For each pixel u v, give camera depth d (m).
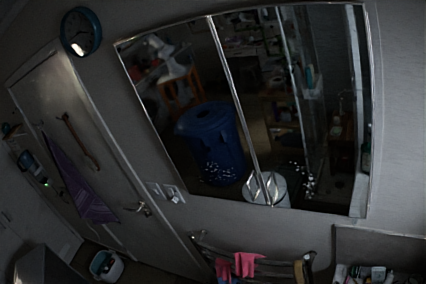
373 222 0.989
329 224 1.099
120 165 1.364
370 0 0.437
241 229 1.380
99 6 0.652
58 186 2.041
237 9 0.550
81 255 2.882
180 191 1.323
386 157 0.757
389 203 0.886
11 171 2.034
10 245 2.071
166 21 0.658
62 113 1.204
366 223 1.009
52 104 1.175
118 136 1.171
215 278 2.090
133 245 2.302
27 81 1.093
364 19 0.460
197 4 0.595
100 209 1.777
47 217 2.519
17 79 1.082
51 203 2.553
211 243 1.630
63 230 2.734
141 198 1.550
